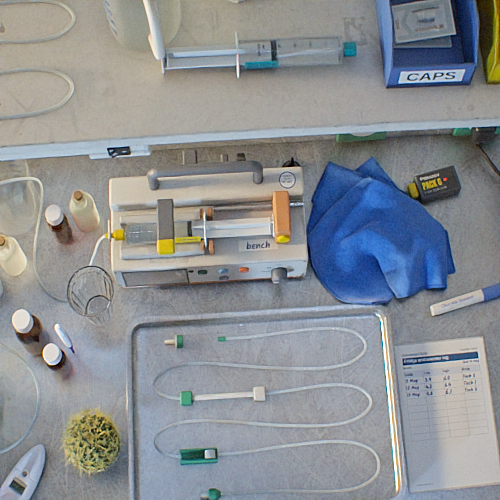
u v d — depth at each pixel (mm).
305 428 1367
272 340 1411
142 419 1370
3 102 1025
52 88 1031
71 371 1396
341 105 1026
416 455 1356
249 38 1054
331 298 1437
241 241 1382
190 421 1369
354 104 1027
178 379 1390
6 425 1367
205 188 1386
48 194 1491
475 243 1468
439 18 1038
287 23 1061
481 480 1344
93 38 1053
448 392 1387
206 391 1384
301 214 1397
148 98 1027
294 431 1366
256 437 1362
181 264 1370
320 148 1521
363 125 1020
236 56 1025
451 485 1341
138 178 1391
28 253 1457
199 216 1380
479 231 1475
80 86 1032
